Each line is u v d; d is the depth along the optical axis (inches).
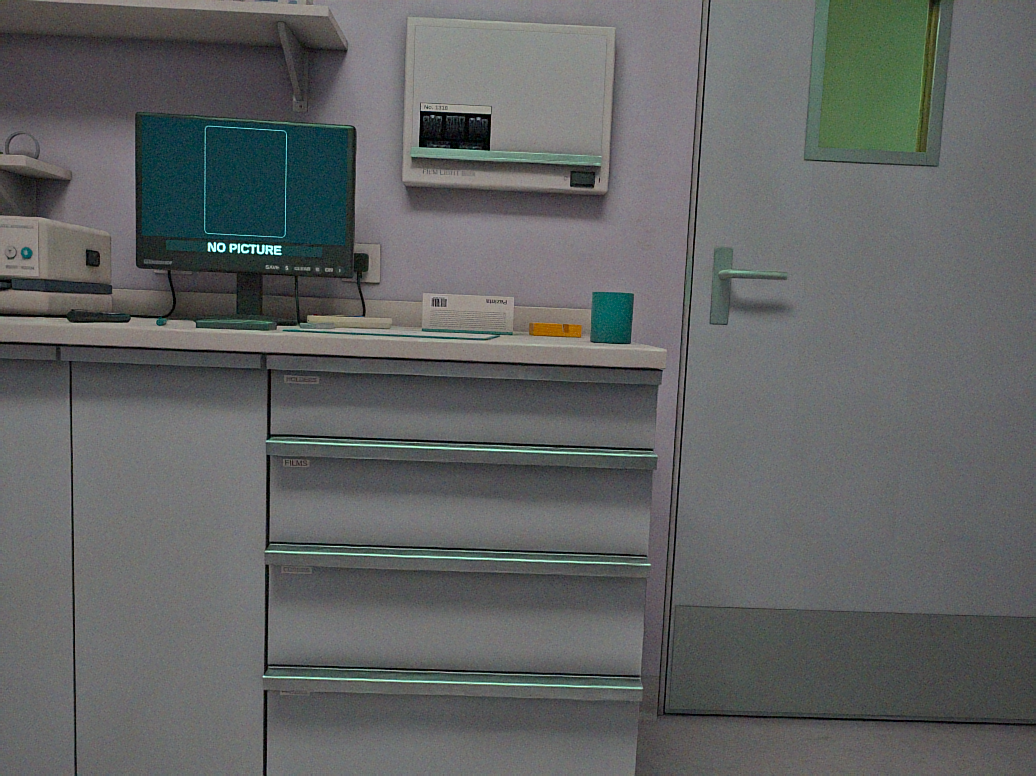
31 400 47.49
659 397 70.59
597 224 68.94
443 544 48.95
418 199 68.38
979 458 72.04
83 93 66.87
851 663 73.60
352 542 48.81
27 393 47.44
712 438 71.29
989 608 73.49
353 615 49.28
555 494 48.80
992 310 70.70
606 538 49.15
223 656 49.35
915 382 71.20
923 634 73.48
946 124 68.97
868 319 70.53
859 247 69.87
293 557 47.53
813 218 69.52
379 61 67.16
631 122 68.14
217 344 45.85
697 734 70.76
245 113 67.33
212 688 49.54
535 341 50.19
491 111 65.51
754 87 68.29
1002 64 68.57
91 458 47.92
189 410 47.77
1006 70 68.63
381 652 49.56
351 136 61.38
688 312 70.19
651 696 73.32
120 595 48.81
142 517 48.36
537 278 69.29
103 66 66.69
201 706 49.64
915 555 72.82
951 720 74.52
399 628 49.43
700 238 69.48
